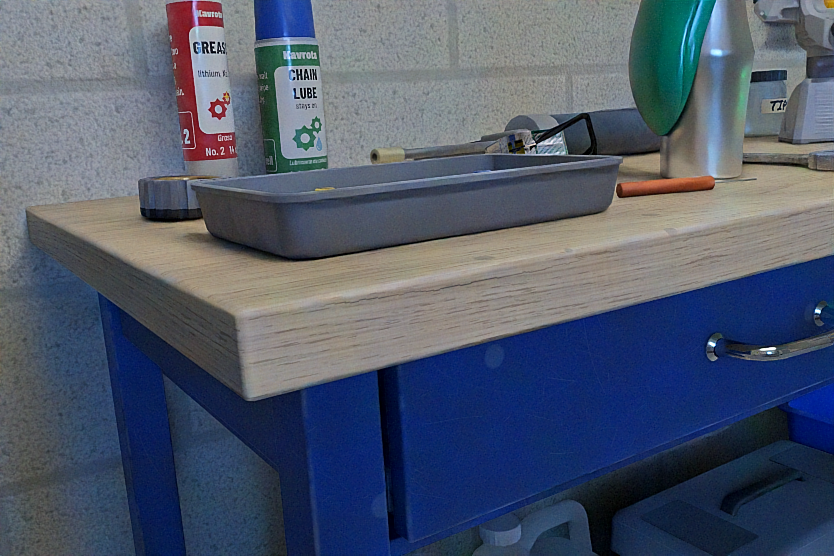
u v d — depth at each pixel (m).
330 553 0.411
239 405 0.506
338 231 0.402
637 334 0.511
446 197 0.433
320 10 0.942
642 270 0.422
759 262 0.477
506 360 0.454
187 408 0.924
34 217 0.747
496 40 1.085
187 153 0.795
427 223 0.430
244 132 0.914
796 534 1.000
